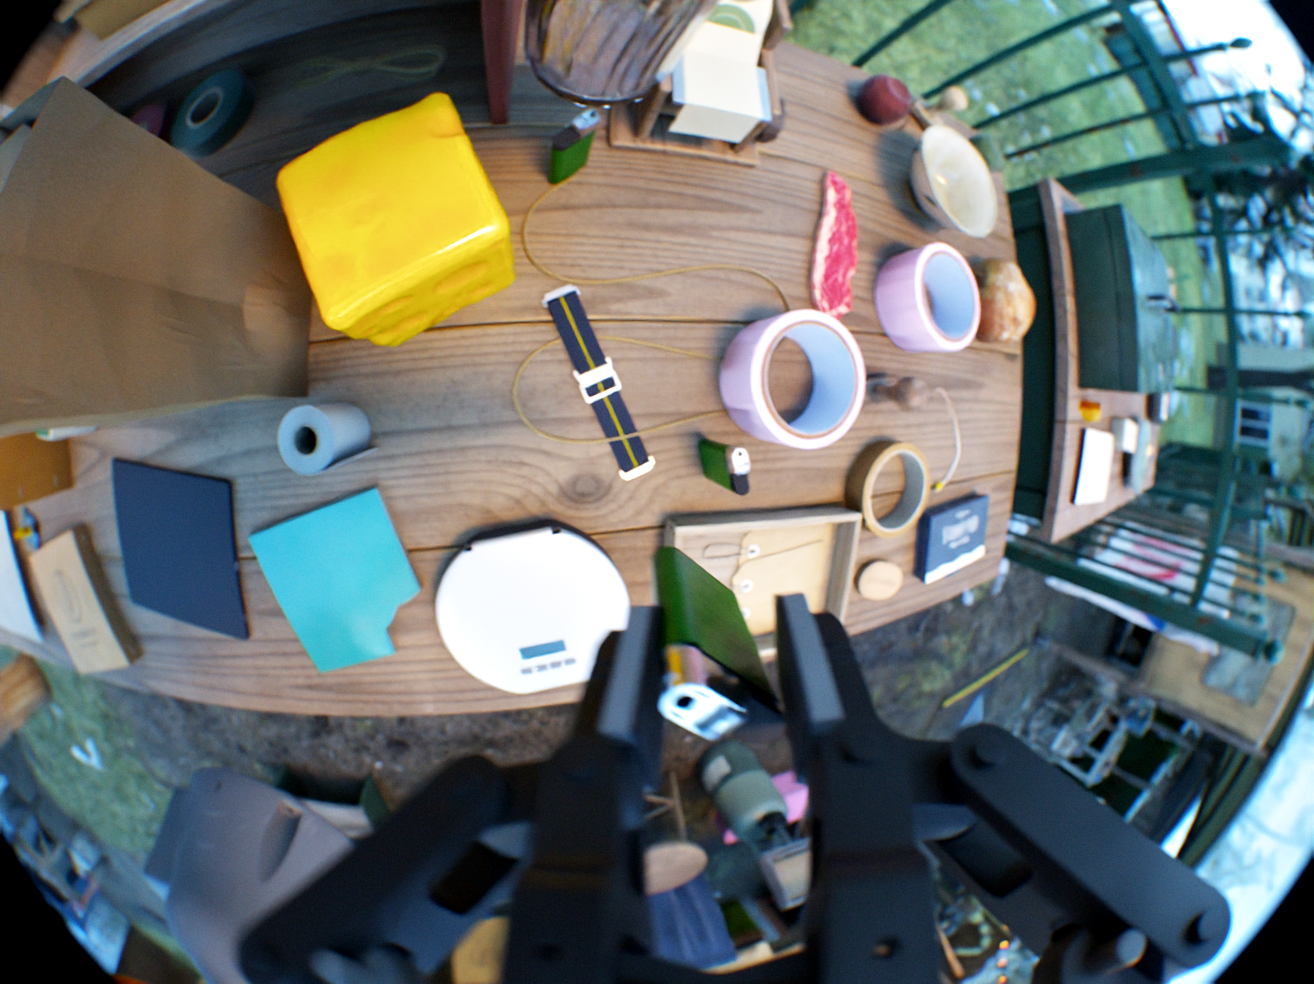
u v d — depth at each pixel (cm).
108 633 16.2
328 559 24.8
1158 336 33.9
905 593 42.3
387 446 25.9
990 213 31.9
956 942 289.0
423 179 15.6
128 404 7.6
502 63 17.3
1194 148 30.7
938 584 44.1
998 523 46.5
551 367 28.4
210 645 22.4
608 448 30.4
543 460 29.2
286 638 24.9
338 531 24.8
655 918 88.8
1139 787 242.6
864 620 41.0
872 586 39.1
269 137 18.3
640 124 24.6
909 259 31.3
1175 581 75.9
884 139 33.1
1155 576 85.1
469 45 21.7
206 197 9.9
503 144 24.5
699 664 7.5
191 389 11.6
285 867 18.8
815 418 32.5
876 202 33.8
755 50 20.3
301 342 21.9
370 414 25.2
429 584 28.1
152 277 8.7
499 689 30.8
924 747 5.1
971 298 32.8
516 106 24.1
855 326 34.9
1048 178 34.7
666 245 29.2
